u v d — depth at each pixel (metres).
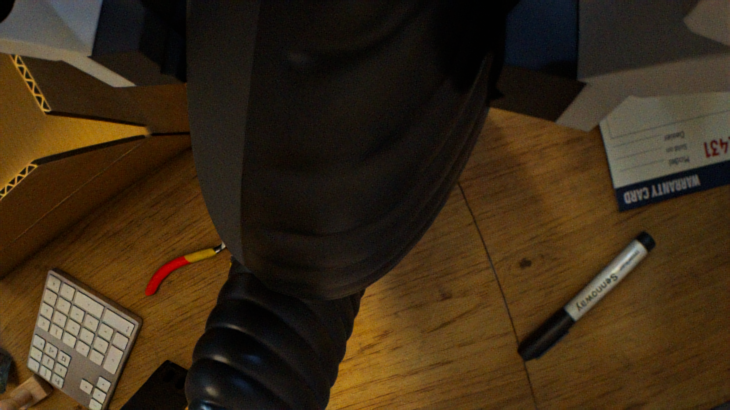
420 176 0.058
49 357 0.532
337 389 0.412
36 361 0.546
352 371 0.398
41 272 0.492
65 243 0.460
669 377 0.265
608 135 0.220
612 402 0.300
